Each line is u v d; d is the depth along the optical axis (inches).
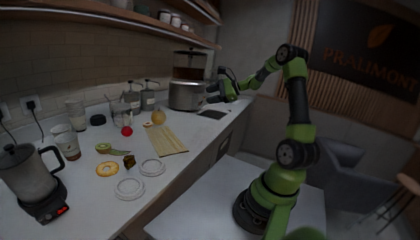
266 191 11.94
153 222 13.17
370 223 33.71
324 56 47.77
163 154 18.99
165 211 14.85
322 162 40.19
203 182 20.35
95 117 24.60
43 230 5.90
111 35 23.24
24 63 11.34
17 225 4.86
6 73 9.30
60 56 16.29
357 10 32.19
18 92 11.86
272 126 71.66
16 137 12.54
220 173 22.64
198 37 38.35
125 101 29.27
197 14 40.12
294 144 10.09
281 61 11.83
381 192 25.26
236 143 64.24
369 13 30.00
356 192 29.05
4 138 10.65
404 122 37.93
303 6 42.58
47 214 6.52
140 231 13.09
